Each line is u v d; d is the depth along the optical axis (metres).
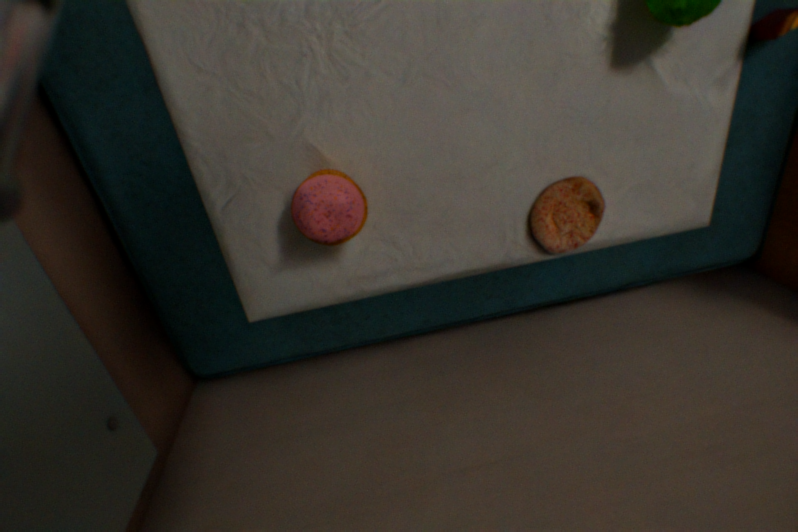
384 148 0.366
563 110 0.374
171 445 0.448
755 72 0.385
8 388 0.259
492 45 0.341
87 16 0.294
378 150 0.366
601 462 0.359
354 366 0.518
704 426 0.374
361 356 0.533
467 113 0.363
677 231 0.451
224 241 0.382
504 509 0.337
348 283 0.420
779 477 0.326
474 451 0.388
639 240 0.450
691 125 0.399
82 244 0.372
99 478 0.319
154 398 0.435
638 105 0.382
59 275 0.337
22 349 0.275
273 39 0.317
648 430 0.379
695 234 0.457
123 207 0.356
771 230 0.527
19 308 0.279
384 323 0.448
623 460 0.358
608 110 0.380
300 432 0.439
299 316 0.429
